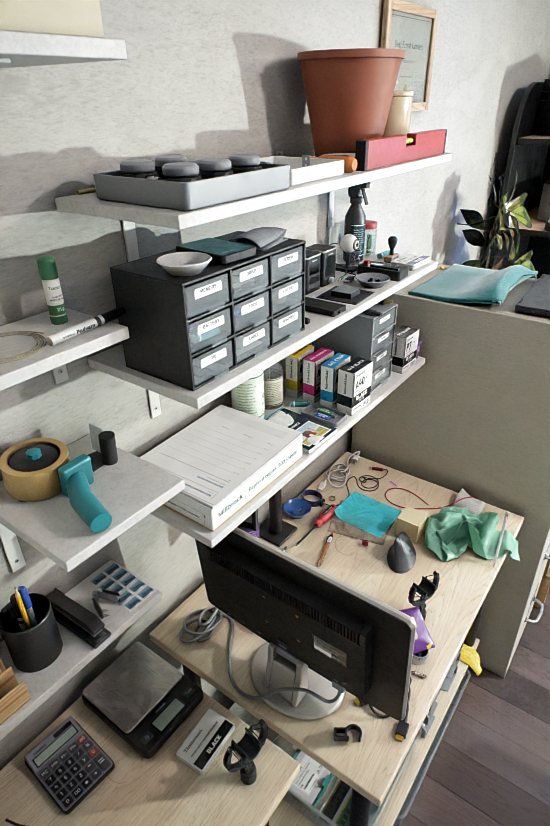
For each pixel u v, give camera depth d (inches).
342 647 37.02
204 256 31.86
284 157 41.32
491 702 74.30
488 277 62.80
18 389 33.67
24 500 32.21
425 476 70.89
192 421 48.09
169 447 43.13
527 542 65.93
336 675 39.43
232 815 37.54
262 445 43.19
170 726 41.97
